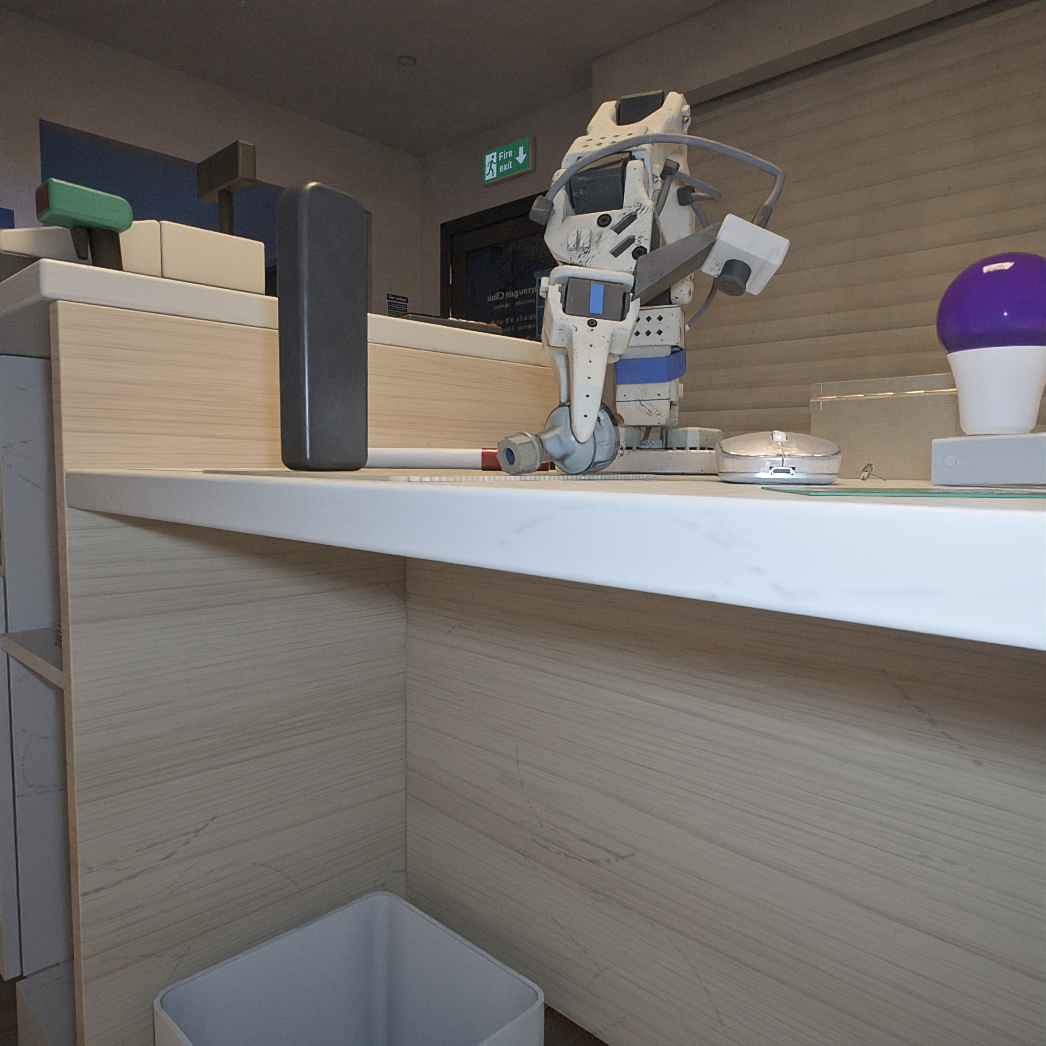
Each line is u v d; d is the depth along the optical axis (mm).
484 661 775
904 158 2697
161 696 677
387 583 842
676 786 625
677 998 635
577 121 3709
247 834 743
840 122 2844
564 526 255
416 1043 778
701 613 601
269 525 390
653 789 641
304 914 794
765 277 419
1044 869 452
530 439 380
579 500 250
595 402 382
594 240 430
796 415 2970
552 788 719
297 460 439
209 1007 690
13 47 3075
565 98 3752
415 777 863
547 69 3481
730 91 3065
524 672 737
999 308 367
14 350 901
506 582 748
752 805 579
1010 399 378
